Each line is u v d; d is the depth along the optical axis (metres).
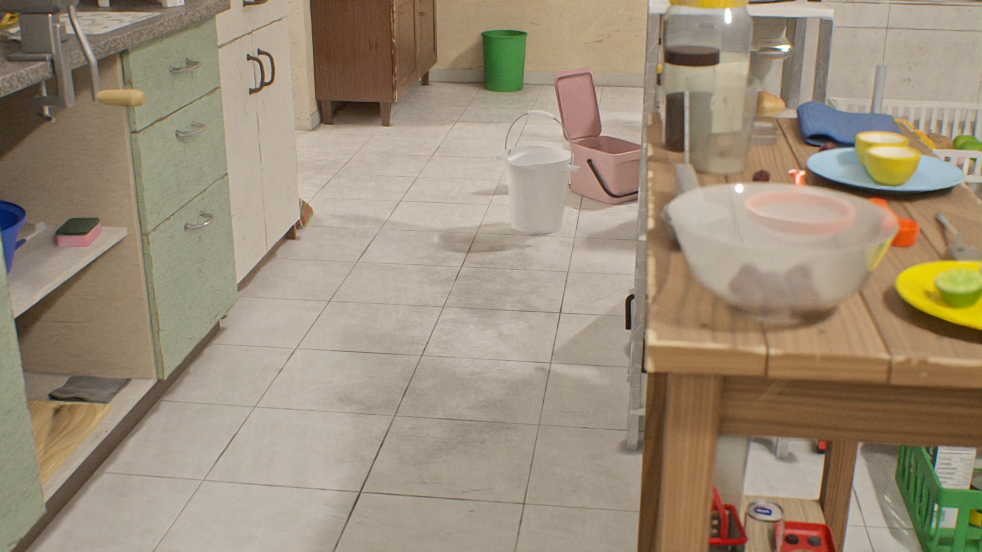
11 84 1.758
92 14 2.404
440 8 6.143
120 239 2.345
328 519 2.160
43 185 2.363
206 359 2.839
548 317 3.104
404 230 3.811
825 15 2.052
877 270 1.104
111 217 2.369
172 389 2.680
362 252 3.602
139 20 2.312
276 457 2.381
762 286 1.020
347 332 3.003
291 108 3.551
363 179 4.402
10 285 2.051
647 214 1.276
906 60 2.426
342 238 3.731
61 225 2.383
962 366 0.911
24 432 1.922
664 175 1.426
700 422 0.982
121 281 2.419
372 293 3.268
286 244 3.673
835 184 1.391
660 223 1.242
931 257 1.140
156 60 2.388
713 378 0.966
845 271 1.101
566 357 2.859
